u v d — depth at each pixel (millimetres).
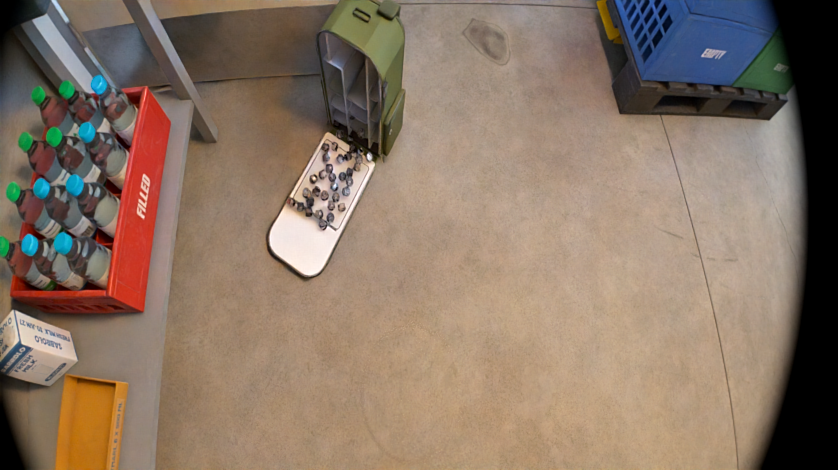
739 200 1148
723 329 1009
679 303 1030
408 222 1076
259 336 963
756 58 1011
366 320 986
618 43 1327
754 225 1121
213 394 913
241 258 1024
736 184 1167
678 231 1101
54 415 708
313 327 976
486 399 937
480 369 959
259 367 939
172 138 927
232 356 944
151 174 838
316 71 1199
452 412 925
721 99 1164
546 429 918
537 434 914
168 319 964
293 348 957
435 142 1160
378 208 1085
